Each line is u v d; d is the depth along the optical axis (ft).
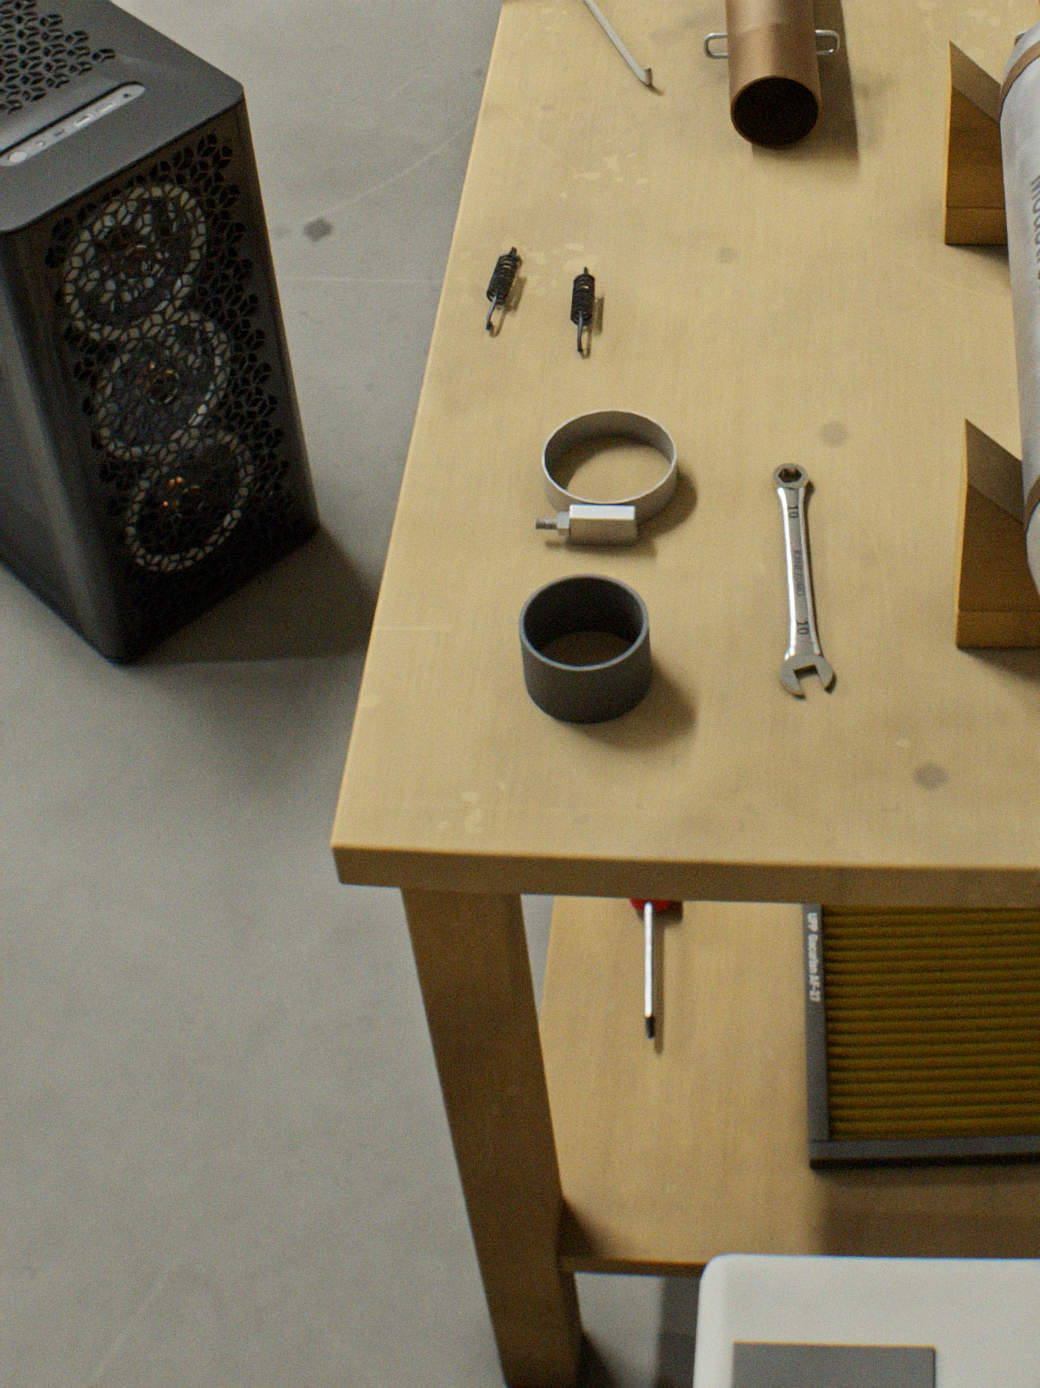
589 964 4.642
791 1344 2.950
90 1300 4.633
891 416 3.886
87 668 6.034
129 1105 5.017
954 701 3.416
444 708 3.430
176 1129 4.970
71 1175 4.873
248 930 5.395
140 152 5.361
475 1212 4.010
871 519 3.707
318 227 7.428
